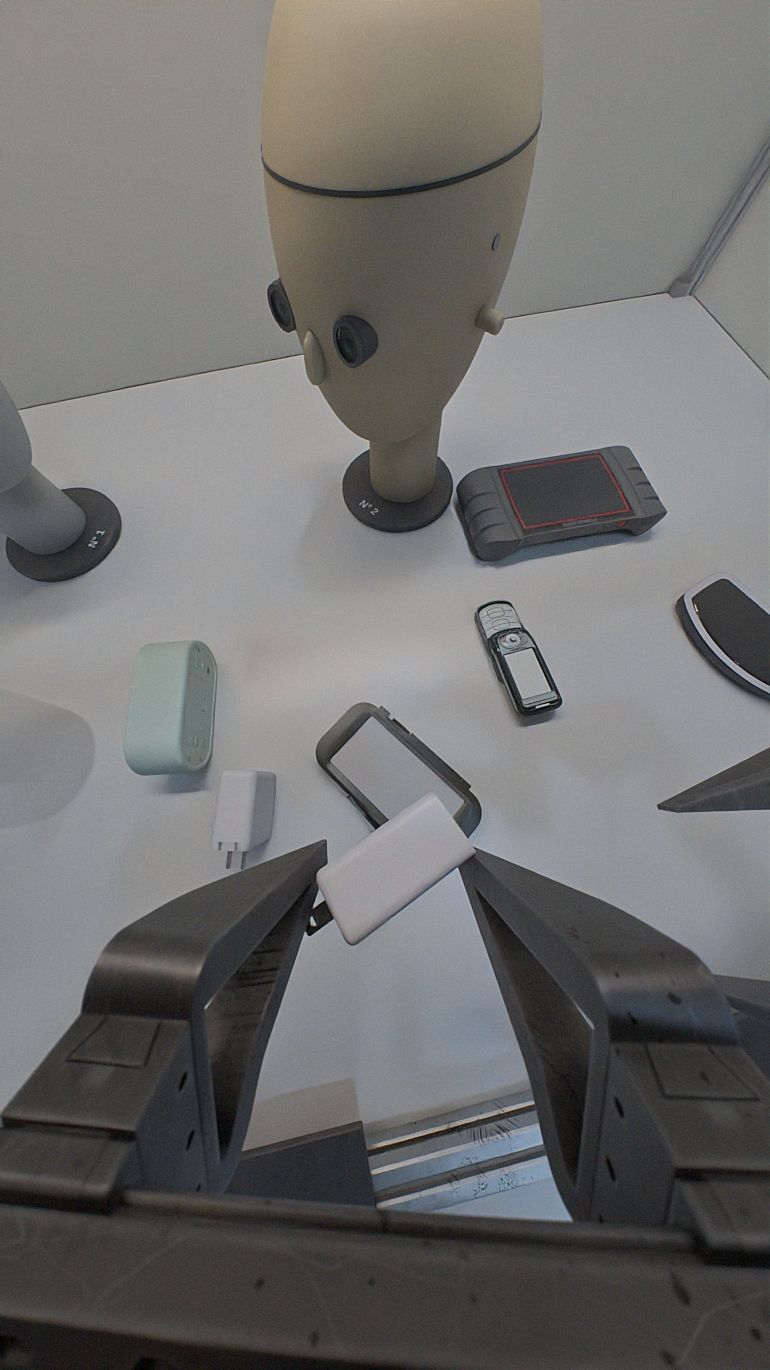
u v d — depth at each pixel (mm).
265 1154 234
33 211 369
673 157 431
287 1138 263
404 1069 274
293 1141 238
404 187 167
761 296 489
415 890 102
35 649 402
